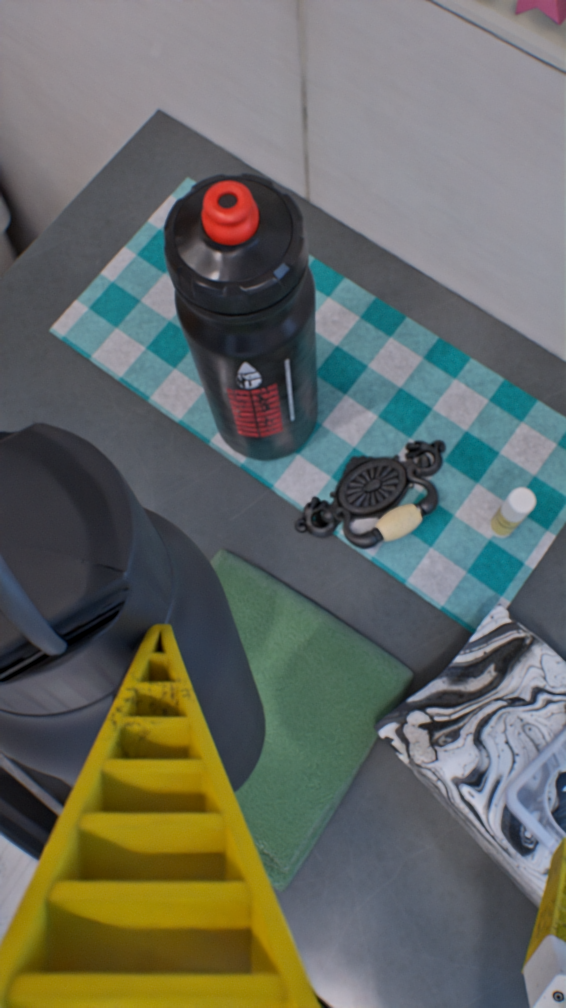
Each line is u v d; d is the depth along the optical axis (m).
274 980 0.076
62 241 0.643
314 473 0.579
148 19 0.587
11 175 1.059
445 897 0.504
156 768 0.113
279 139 0.605
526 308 0.582
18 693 0.150
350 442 0.585
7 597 0.125
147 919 0.087
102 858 0.101
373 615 0.553
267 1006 0.074
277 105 0.573
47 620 0.135
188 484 0.584
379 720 0.523
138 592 0.153
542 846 0.461
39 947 0.084
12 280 0.635
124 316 0.619
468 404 0.590
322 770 0.520
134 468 0.588
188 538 0.210
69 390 0.607
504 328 0.608
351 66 0.494
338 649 0.530
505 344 0.605
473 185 0.511
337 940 0.500
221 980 0.076
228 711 0.237
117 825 0.100
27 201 1.105
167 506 0.580
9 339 0.621
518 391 0.591
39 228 1.171
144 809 0.114
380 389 0.595
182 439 0.593
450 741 0.480
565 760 0.474
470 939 0.497
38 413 0.603
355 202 0.609
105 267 0.635
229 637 0.212
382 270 0.625
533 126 0.442
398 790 0.522
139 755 0.127
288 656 0.537
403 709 0.509
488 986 0.490
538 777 0.472
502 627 0.521
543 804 0.468
